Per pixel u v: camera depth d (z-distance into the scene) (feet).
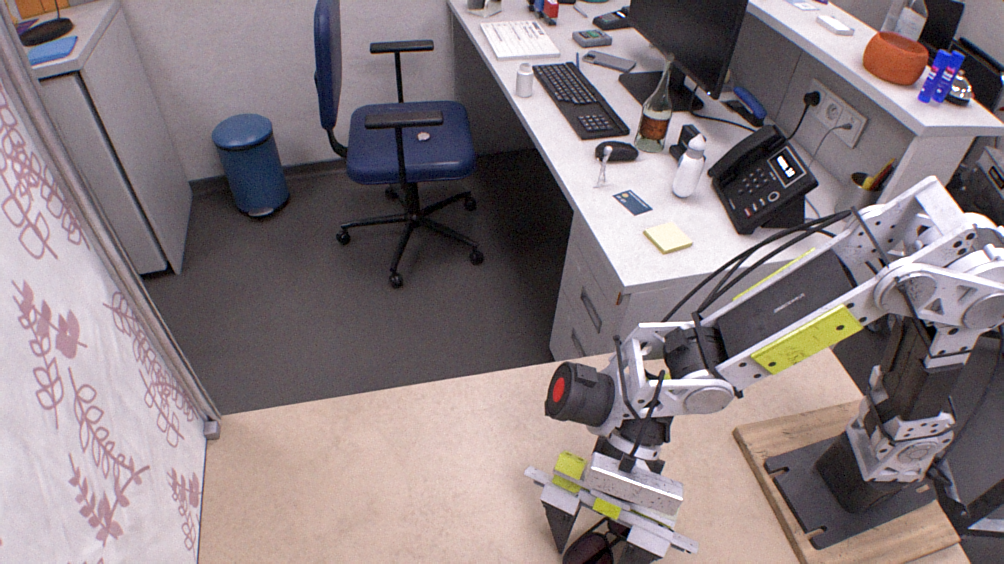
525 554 2.173
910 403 1.641
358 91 7.831
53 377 1.380
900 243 3.938
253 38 6.930
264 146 7.313
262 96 7.552
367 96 7.919
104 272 1.744
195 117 7.530
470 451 2.457
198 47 6.833
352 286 7.103
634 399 1.696
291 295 7.006
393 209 8.098
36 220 1.380
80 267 1.592
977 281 1.221
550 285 7.106
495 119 8.559
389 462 2.424
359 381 6.167
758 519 2.250
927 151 3.238
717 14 4.157
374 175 6.067
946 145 3.228
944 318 1.325
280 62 7.257
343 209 8.104
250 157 7.273
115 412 1.693
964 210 5.101
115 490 1.613
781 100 4.865
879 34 3.474
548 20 6.376
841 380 2.692
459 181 8.531
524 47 5.842
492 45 5.872
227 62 7.078
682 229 3.976
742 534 2.211
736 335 1.599
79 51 5.009
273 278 7.201
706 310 4.022
